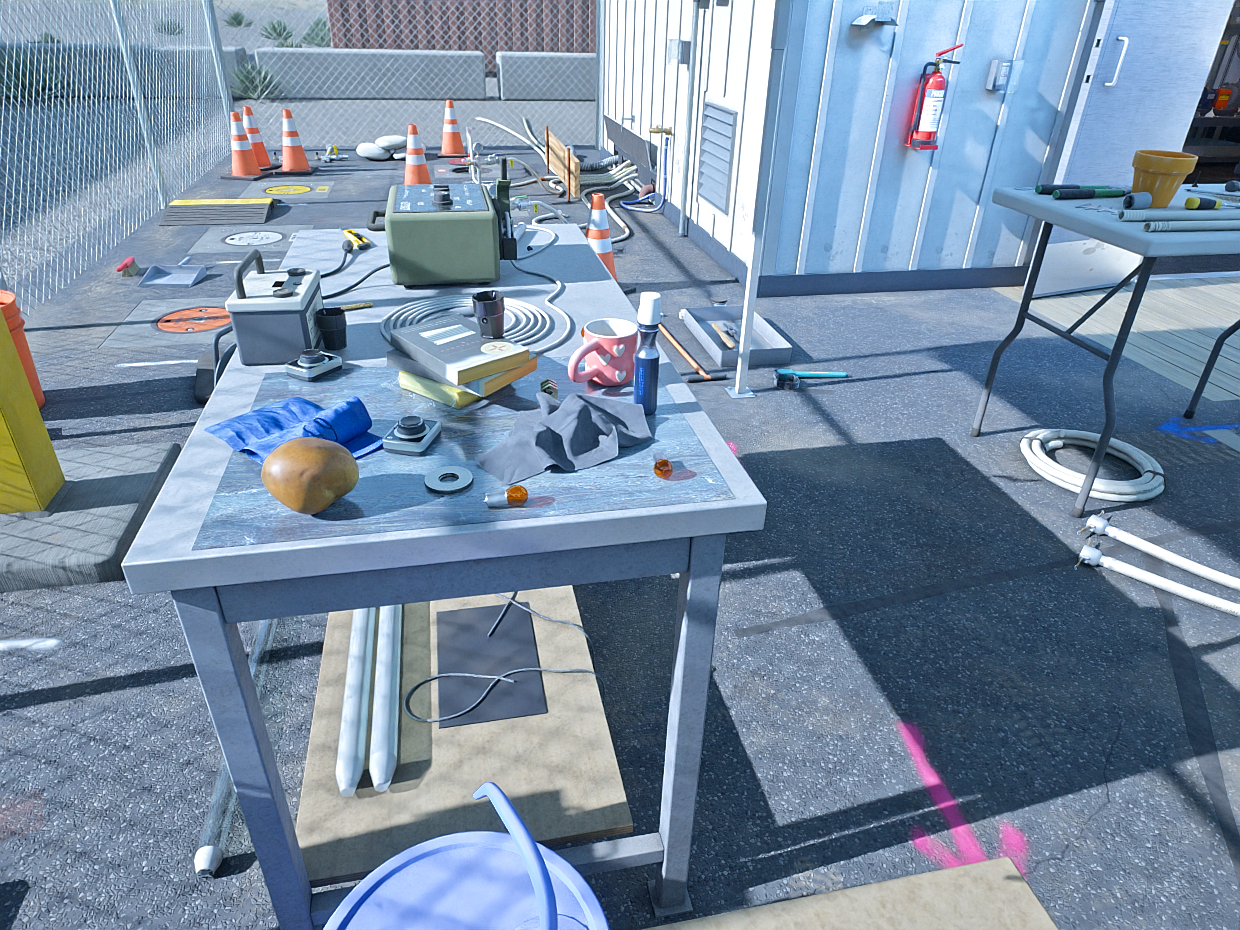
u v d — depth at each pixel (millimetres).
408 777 1258
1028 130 3814
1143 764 1529
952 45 3542
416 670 1458
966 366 3239
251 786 943
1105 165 3785
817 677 1706
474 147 5285
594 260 1692
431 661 1479
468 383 1040
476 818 1198
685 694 1020
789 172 3672
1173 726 1613
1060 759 1534
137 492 2135
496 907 878
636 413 1023
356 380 1129
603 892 1280
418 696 1404
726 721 1594
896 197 3842
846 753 1533
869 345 3414
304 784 1241
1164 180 2068
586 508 858
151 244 4481
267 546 785
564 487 894
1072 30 3620
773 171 3641
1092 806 1444
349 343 1251
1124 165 3837
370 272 1487
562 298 1469
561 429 967
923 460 2547
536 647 1519
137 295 3726
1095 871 1334
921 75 3572
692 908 1255
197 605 806
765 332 3441
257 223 4946
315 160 6901
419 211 1431
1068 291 4100
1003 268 4145
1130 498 2344
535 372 1170
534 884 268
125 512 2052
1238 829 1411
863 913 481
